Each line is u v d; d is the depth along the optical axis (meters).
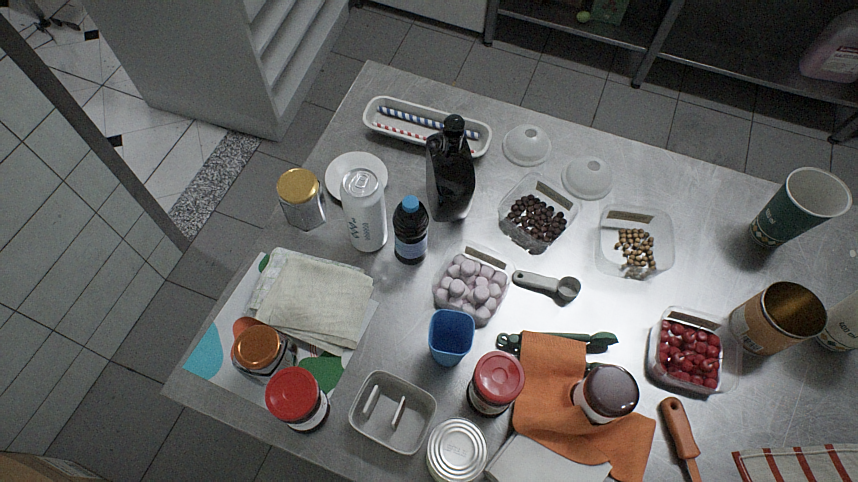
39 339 1.410
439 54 2.356
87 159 1.354
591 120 2.189
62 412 1.588
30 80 1.147
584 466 0.730
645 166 1.004
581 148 1.023
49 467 1.360
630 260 0.900
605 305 0.873
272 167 2.063
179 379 0.811
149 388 1.669
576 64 2.334
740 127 2.179
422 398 0.785
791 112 2.218
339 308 0.826
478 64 2.330
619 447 0.763
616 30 2.162
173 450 1.586
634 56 2.359
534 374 0.812
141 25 1.766
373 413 0.788
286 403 0.669
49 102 1.203
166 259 1.804
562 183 0.984
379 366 0.822
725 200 0.971
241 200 1.992
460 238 0.929
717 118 2.200
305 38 2.195
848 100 1.996
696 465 0.748
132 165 2.059
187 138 2.122
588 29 2.163
